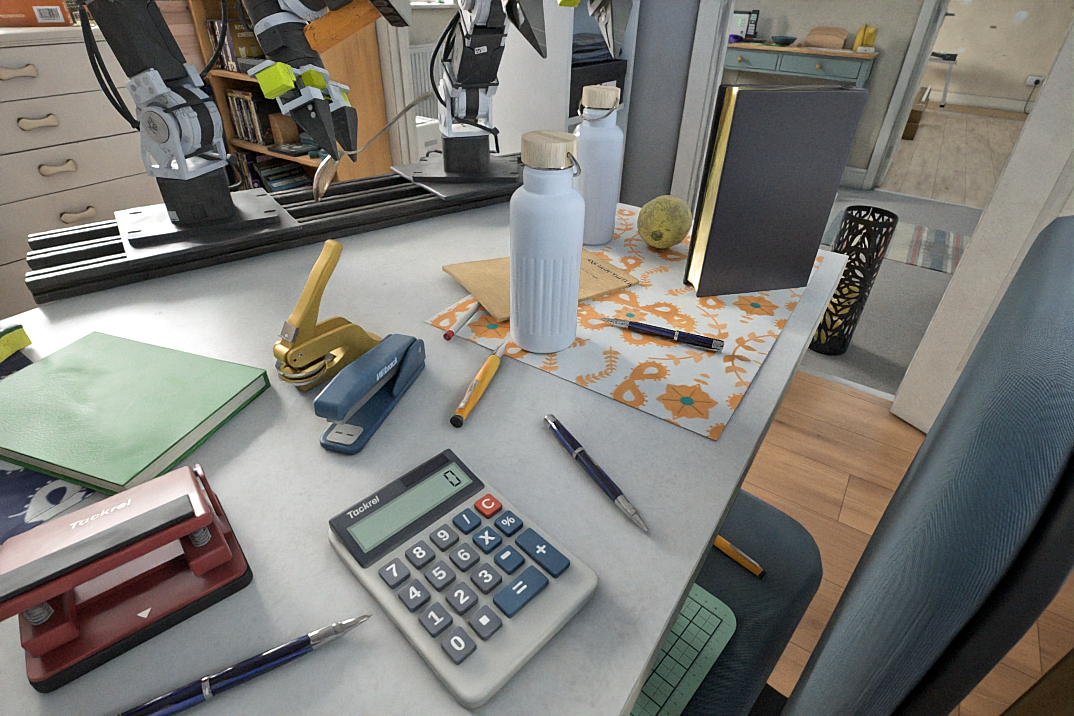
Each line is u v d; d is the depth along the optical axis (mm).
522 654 300
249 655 307
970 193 3616
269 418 475
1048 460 198
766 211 631
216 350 559
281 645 302
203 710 283
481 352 568
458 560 343
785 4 3391
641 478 428
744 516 752
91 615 308
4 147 1655
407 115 2308
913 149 4635
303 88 569
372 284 689
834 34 3252
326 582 347
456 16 765
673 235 758
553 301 528
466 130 922
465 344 580
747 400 512
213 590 327
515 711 287
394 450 446
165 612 312
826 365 1875
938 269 2557
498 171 957
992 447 206
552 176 473
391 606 321
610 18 547
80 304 631
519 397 508
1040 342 229
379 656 309
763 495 1383
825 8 3289
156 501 314
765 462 1481
